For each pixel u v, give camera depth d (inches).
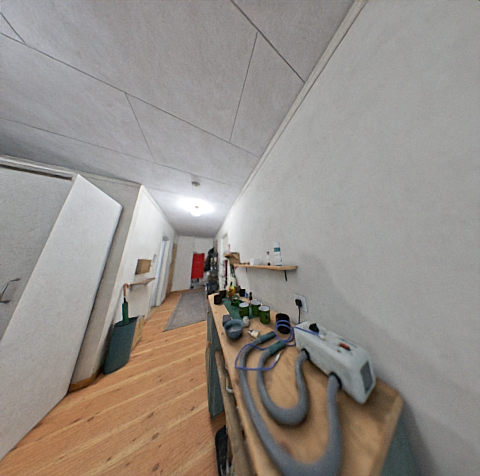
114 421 29.92
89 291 41.99
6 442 25.05
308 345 16.83
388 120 15.36
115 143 40.60
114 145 41.27
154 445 25.70
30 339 27.62
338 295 19.42
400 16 14.92
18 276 26.86
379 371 14.58
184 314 90.41
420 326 12.15
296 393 12.90
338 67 22.02
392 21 15.58
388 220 14.77
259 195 49.84
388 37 15.85
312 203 25.30
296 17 20.42
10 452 25.42
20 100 29.13
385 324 14.40
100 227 44.44
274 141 40.80
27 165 30.83
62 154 43.68
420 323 12.16
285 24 21.02
